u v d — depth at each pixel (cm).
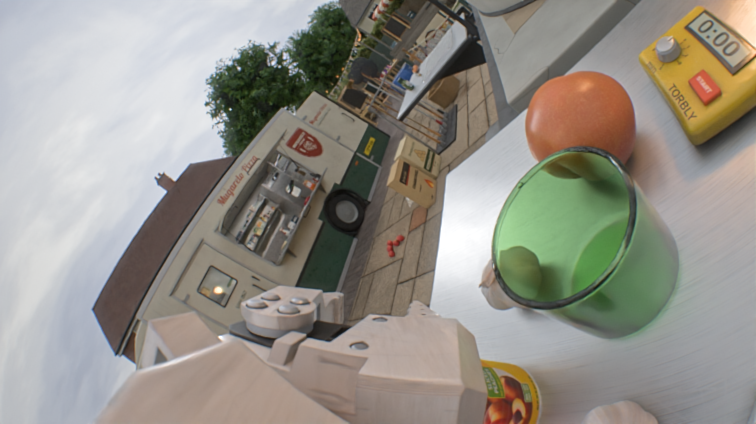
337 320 12.0
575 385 10.0
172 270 253.9
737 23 6.3
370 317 7.3
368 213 458.2
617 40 20.3
